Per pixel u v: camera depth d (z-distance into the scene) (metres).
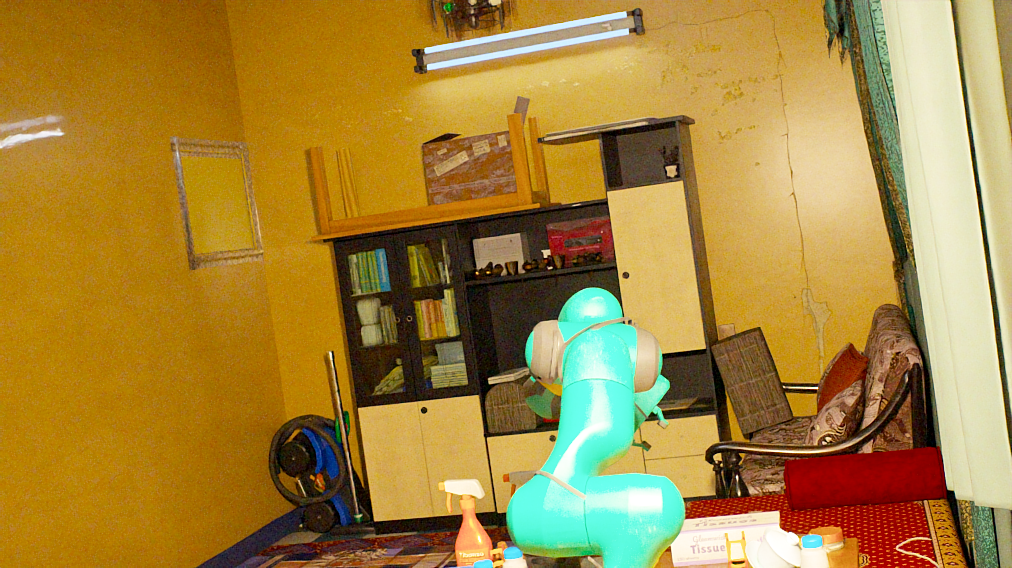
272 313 7.433
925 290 2.319
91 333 5.690
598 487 1.811
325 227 6.794
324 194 6.786
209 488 6.503
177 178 6.591
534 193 6.599
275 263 7.408
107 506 5.638
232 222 7.118
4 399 5.065
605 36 6.758
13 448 5.079
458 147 6.668
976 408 2.177
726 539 2.661
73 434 5.468
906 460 4.296
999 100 2.194
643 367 2.046
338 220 6.780
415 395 6.783
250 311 7.184
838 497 4.336
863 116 5.608
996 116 2.191
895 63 2.254
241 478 6.837
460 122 7.074
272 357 7.374
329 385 7.372
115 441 5.760
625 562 1.784
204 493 6.449
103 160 5.958
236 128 7.307
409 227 6.702
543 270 6.646
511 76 6.984
